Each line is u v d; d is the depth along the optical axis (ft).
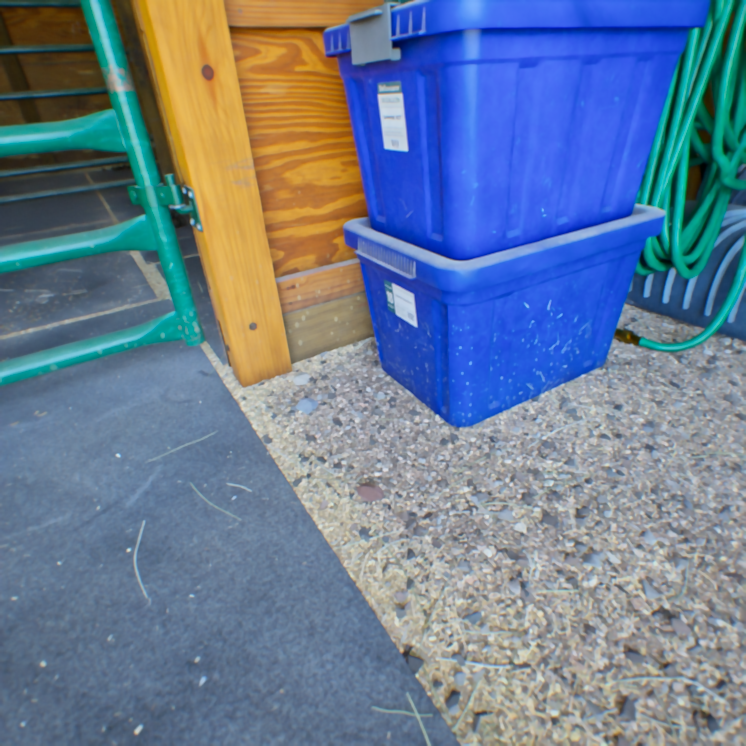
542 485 2.915
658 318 4.776
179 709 1.954
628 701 1.865
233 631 2.226
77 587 2.485
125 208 11.804
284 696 1.971
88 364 4.661
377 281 3.599
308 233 4.147
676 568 2.371
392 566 2.492
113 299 6.209
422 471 3.090
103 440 3.574
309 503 2.915
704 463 2.987
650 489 2.821
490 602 2.283
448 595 2.329
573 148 2.851
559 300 3.270
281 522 2.777
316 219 4.137
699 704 1.862
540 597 2.288
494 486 2.934
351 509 2.852
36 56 18.461
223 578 2.476
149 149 3.269
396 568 2.480
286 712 1.920
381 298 3.649
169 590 2.435
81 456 3.425
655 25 2.621
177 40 2.938
